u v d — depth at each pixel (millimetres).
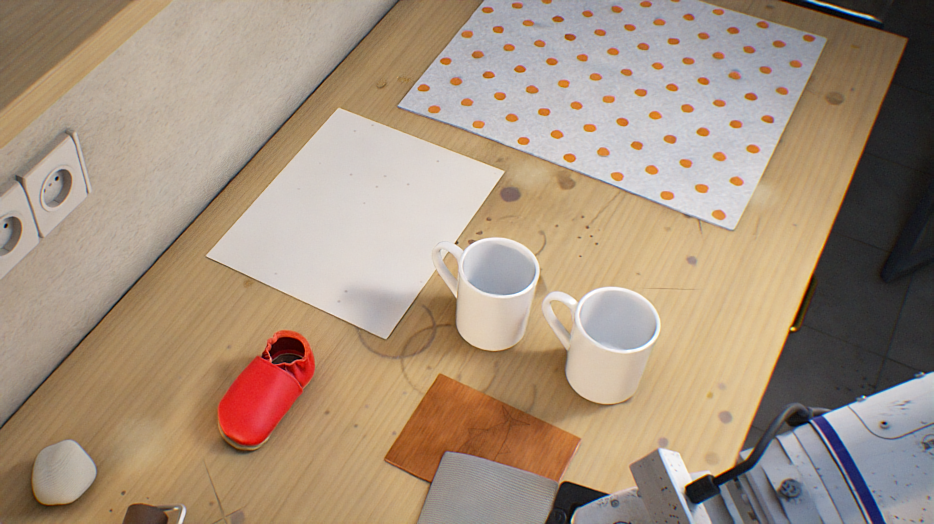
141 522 1005
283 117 1427
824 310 2341
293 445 1102
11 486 1077
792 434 698
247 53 1282
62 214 1065
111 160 1121
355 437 1108
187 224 1311
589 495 757
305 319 1209
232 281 1248
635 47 1513
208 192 1327
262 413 1094
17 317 1082
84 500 1065
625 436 1103
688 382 1146
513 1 1588
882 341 2284
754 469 687
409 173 1358
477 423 1114
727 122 1403
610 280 1240
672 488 662
